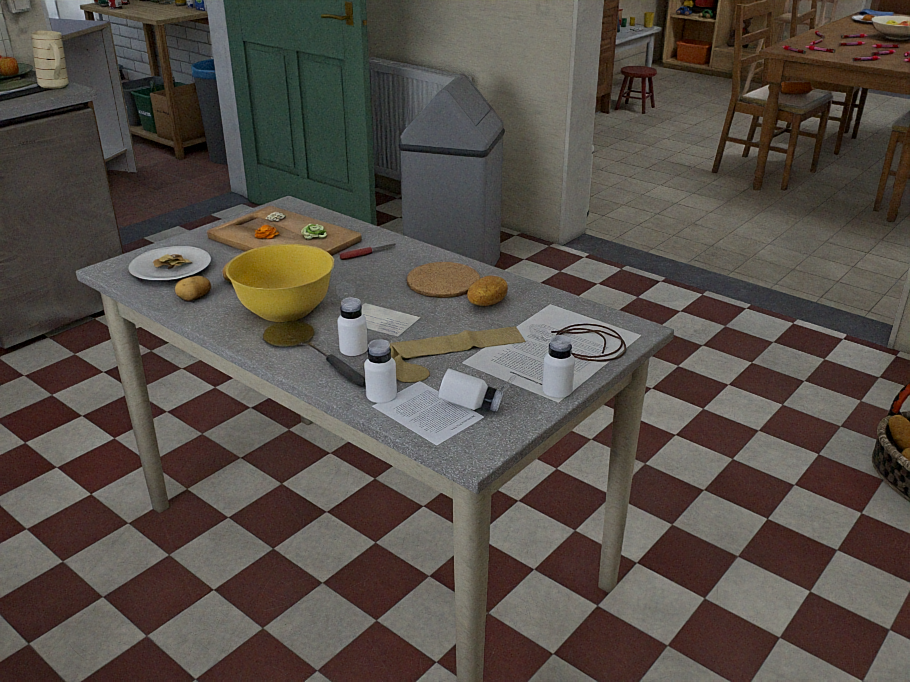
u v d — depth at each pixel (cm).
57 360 334.1
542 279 395.2
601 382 176.4
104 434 292.9
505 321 198.4
